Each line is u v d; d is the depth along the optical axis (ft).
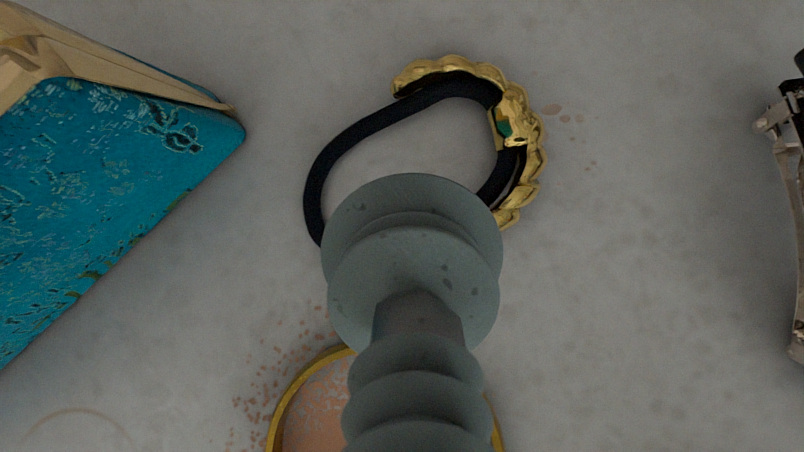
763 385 0.351
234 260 0.407
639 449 0.358
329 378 0.390
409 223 0.196
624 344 0.365
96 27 0.440
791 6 0.369
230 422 0.397
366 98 0.404
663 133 0.373
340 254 0.225
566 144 0.381
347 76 0.407
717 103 0.370
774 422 0.349
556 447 0.365
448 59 0.362
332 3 0.414
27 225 0.285
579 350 0.368
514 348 0.374
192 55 0.426
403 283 0.181
